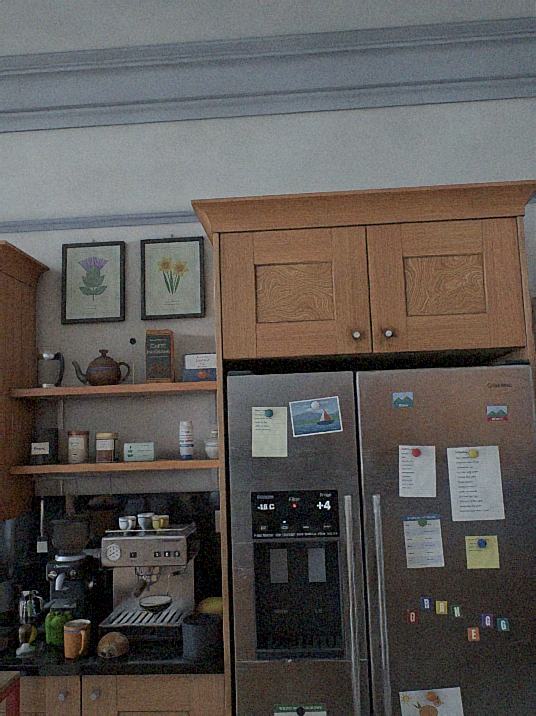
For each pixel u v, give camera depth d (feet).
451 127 8.762
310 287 6.560
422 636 5.773
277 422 6.078
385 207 6.523
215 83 8.911
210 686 6.189
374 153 8.793
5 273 7.992
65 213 8.997
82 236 8.941
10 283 8.118
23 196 9.068
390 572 5.855
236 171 8.898
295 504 5.975
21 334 8.377
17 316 8.278
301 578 6.251
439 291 6.466
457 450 5.937
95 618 7.765
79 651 6.382
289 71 8.809
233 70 8.819
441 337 6.388
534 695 5.654
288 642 6.175
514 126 8.704
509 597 5.761
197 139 8.990
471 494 5.883
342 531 5.925
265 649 5.851
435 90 8.784
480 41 8.482
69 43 8.253
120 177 9.003
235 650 5.870
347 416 6.042
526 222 8.544
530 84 8.707
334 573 6.235
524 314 6.366
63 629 6.787
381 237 6.544
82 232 8.948
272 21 7.954
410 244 6.516
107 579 8.317
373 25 8.106
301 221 6.591
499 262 6.434
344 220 6.563
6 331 7.953
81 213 8.981
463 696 5.693
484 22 8.085
